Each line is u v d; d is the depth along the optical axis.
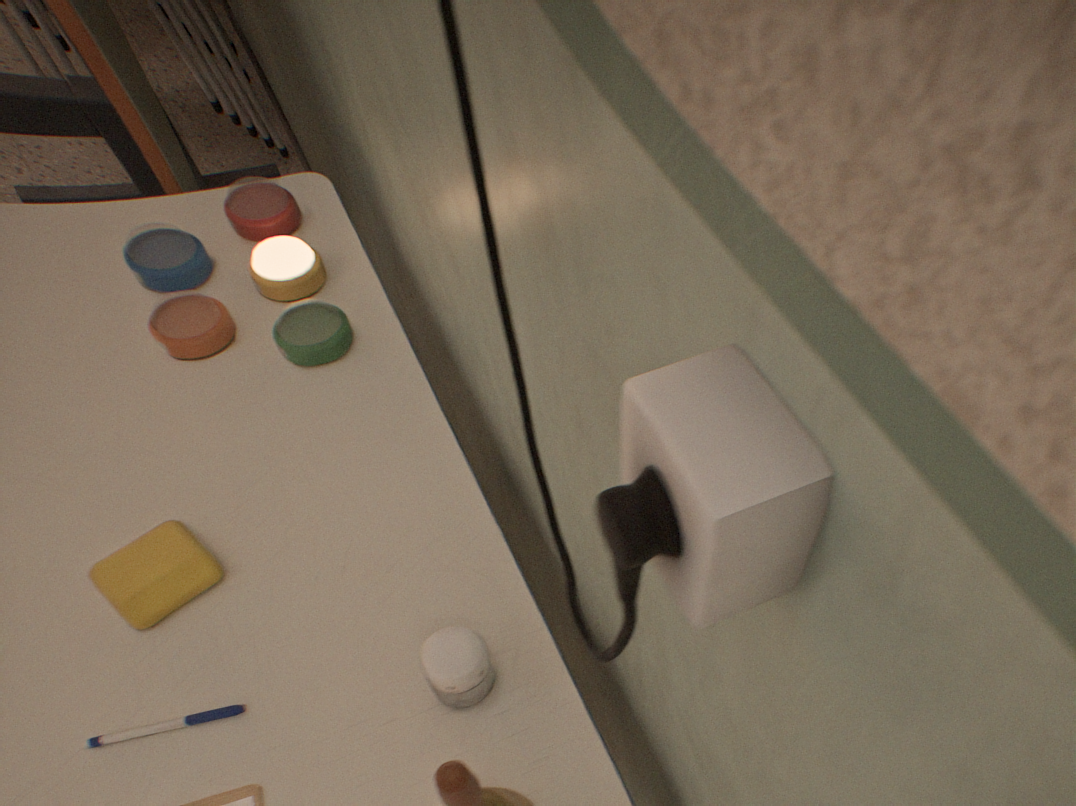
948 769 0.266
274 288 0.977
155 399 0.915
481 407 0.953
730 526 0.258
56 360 0.944
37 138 2.366
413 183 0.800
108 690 0.730
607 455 0.510
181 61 2.582
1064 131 0.151
